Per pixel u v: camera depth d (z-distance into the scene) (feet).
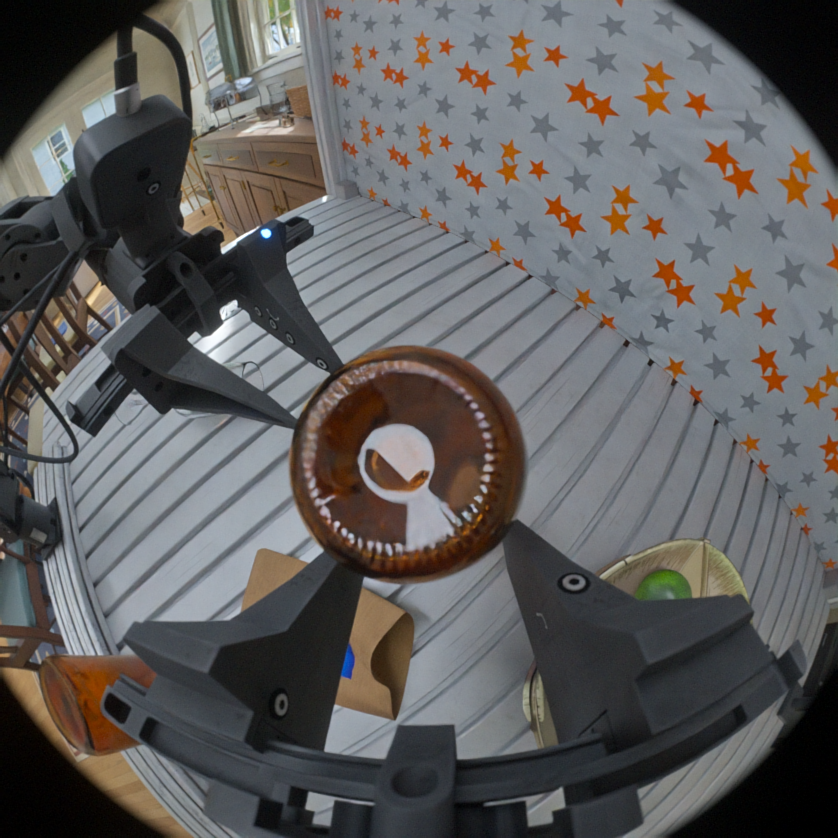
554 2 0.344
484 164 1.196
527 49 0.600
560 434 1.094
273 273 0.443
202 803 0.308
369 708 0.609
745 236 0.555
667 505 0.897
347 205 1.943
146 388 0.376
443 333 1.293
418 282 1.451
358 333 1.297
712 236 0.667
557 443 1.035
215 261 0.423
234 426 1.101
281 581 0.803
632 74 0.447
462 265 1.556
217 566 0.885
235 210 4.918
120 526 0.890
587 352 1.228
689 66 0.270
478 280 1.483
